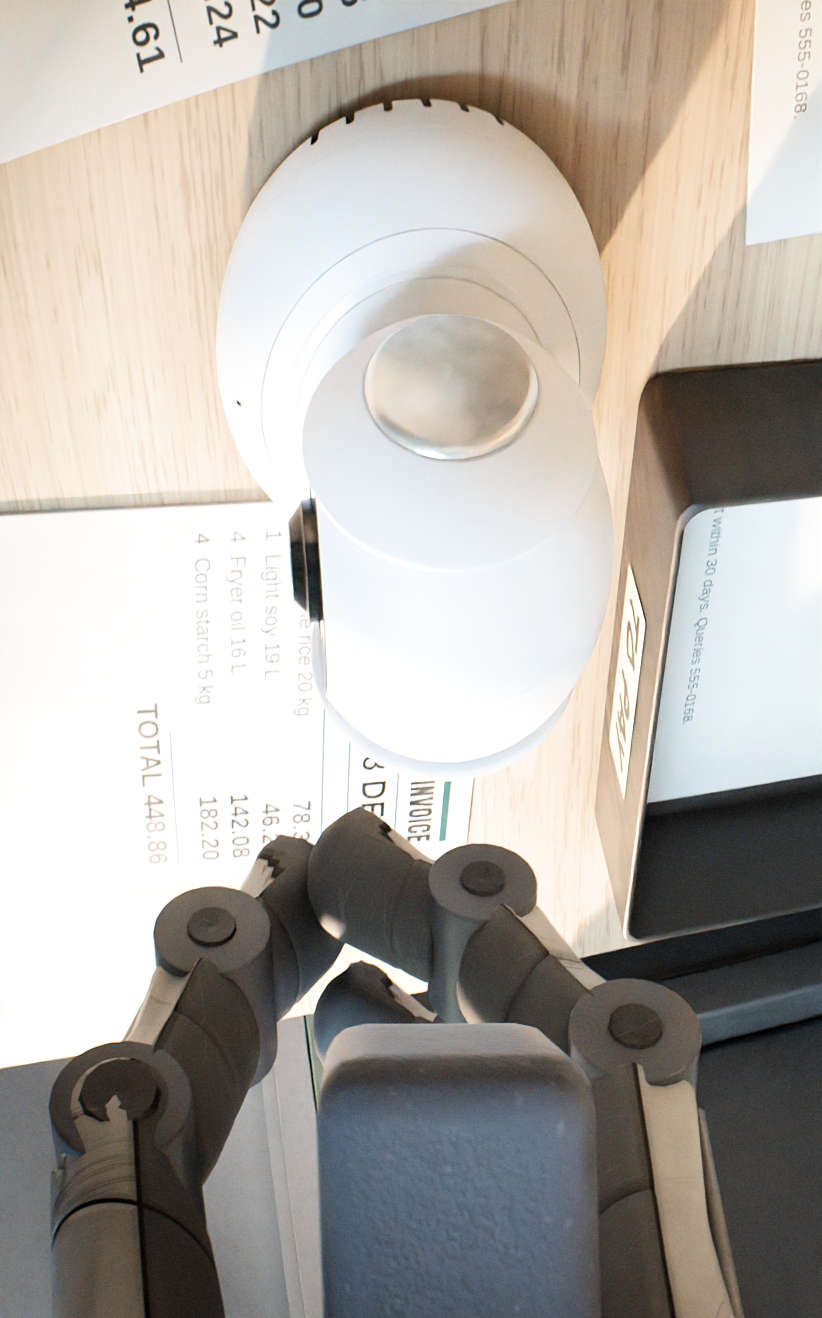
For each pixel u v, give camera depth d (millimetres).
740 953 692
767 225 460
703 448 462
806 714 589
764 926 703
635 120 426
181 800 513
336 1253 88
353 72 387
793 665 570
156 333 409
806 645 565
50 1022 559
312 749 521
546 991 202
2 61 344
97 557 442
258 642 485
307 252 367
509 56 400
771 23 420
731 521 516
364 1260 88
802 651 567
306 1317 1045
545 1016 201
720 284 469
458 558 329
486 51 397
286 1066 1162
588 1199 93
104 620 457
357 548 332
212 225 396
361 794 542
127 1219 167
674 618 534
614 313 462
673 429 465
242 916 218
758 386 484
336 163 370
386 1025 110
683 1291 165
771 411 478
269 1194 1135
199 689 487
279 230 369
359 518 328
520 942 208
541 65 405
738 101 434
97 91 360
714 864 590
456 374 341
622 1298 163
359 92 391
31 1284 1045
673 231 452
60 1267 164
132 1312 156
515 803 576
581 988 202
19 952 531
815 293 484
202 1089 193
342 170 369
